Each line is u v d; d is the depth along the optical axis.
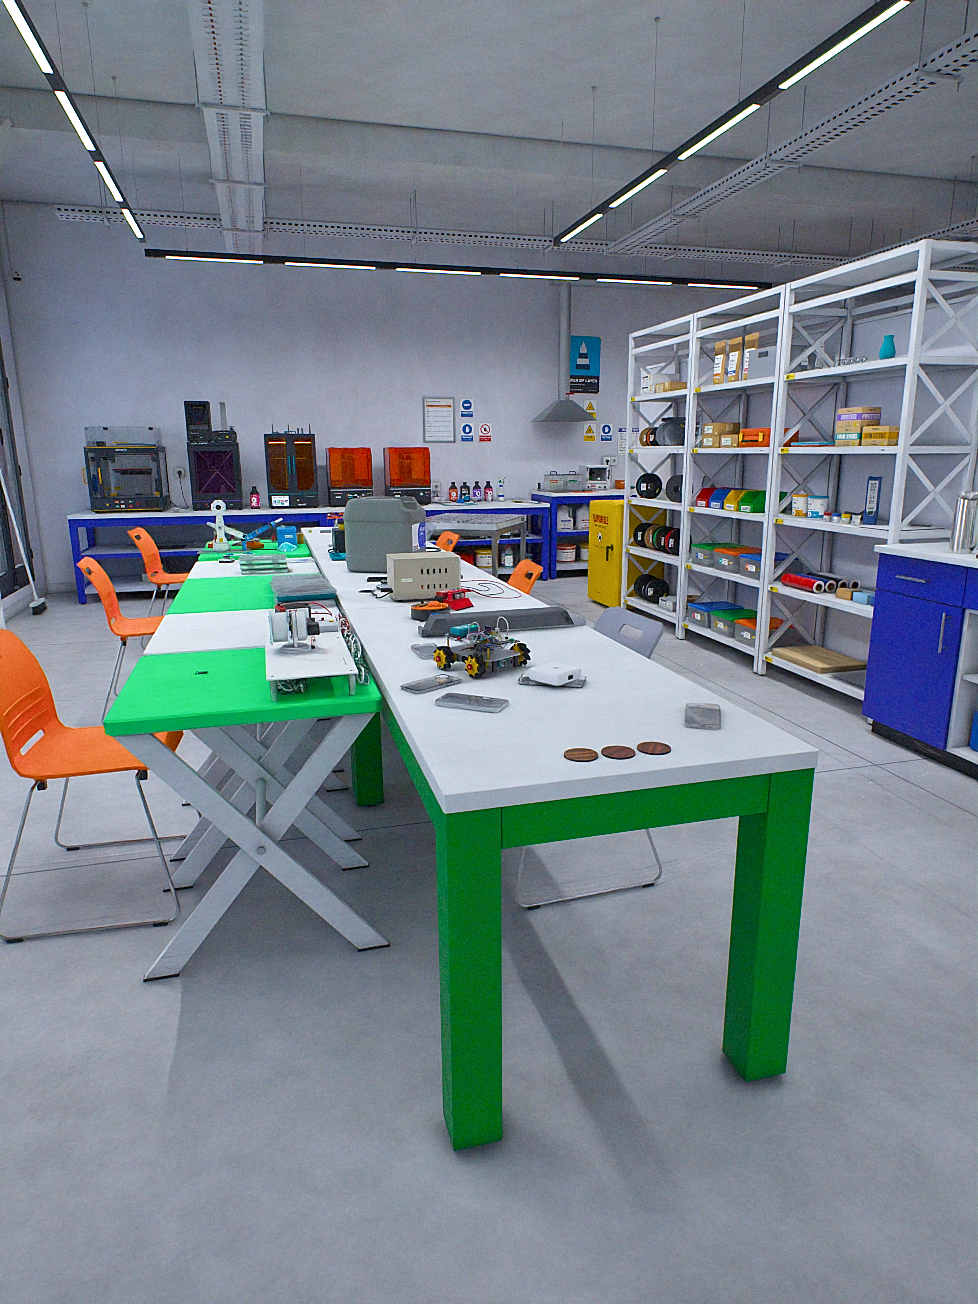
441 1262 1.372
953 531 3.413
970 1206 1.467
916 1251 1.385
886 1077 1.769
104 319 7.571
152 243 7.534
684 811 1.537
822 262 8.175
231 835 2.052
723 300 9.152
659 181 6.135
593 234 8.416
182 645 2.563
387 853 2.769
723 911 2.408
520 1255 1.383
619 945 2.246
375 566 3.905
